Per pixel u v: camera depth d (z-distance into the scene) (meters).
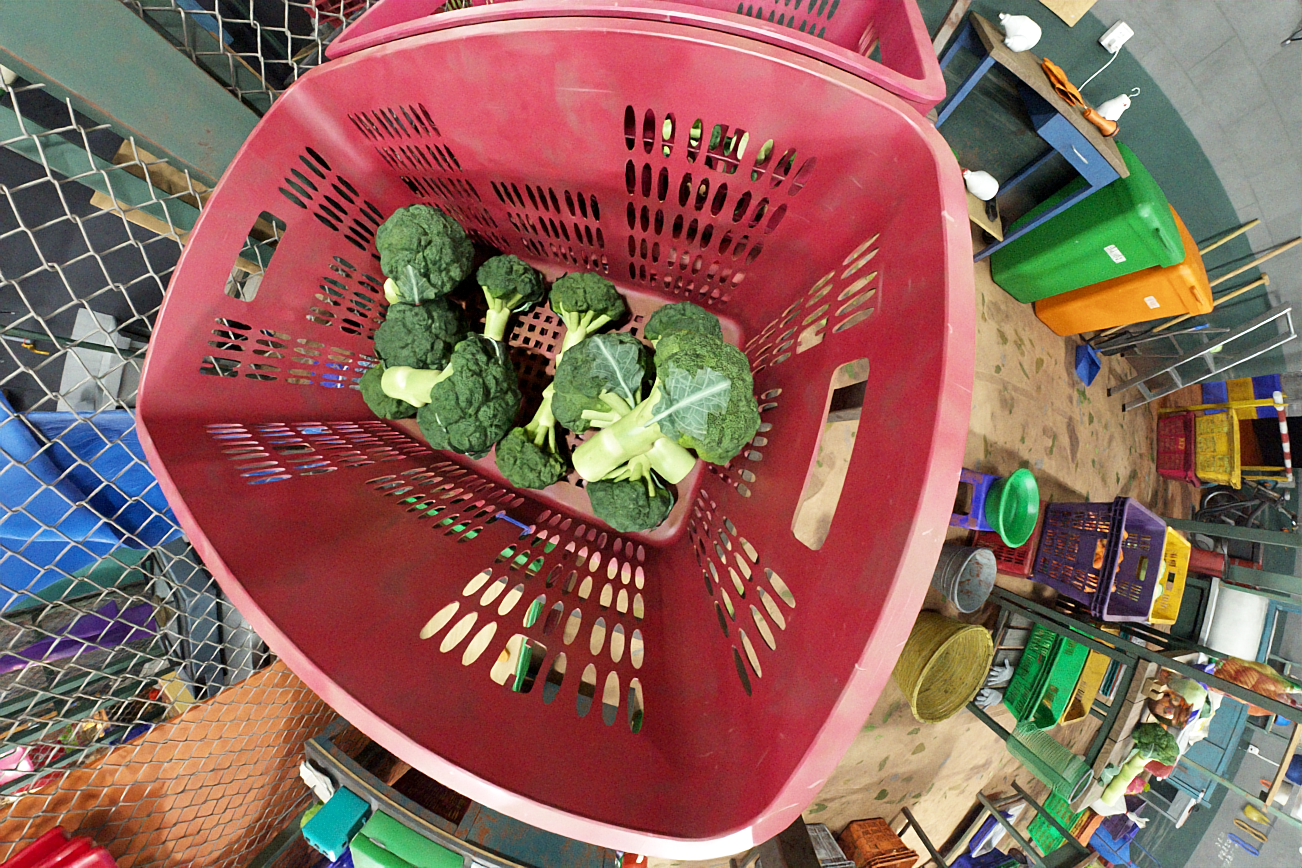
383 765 0.576
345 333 0.316
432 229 0.257
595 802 0.079
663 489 0.373
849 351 0.166
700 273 0.346
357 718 0.072
